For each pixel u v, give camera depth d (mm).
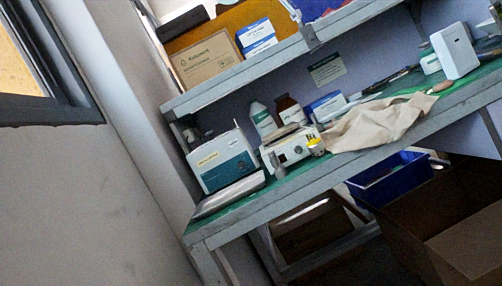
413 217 1325
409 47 1358
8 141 482
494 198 1176
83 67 891
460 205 1337
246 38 1166
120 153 856
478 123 627
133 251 663
